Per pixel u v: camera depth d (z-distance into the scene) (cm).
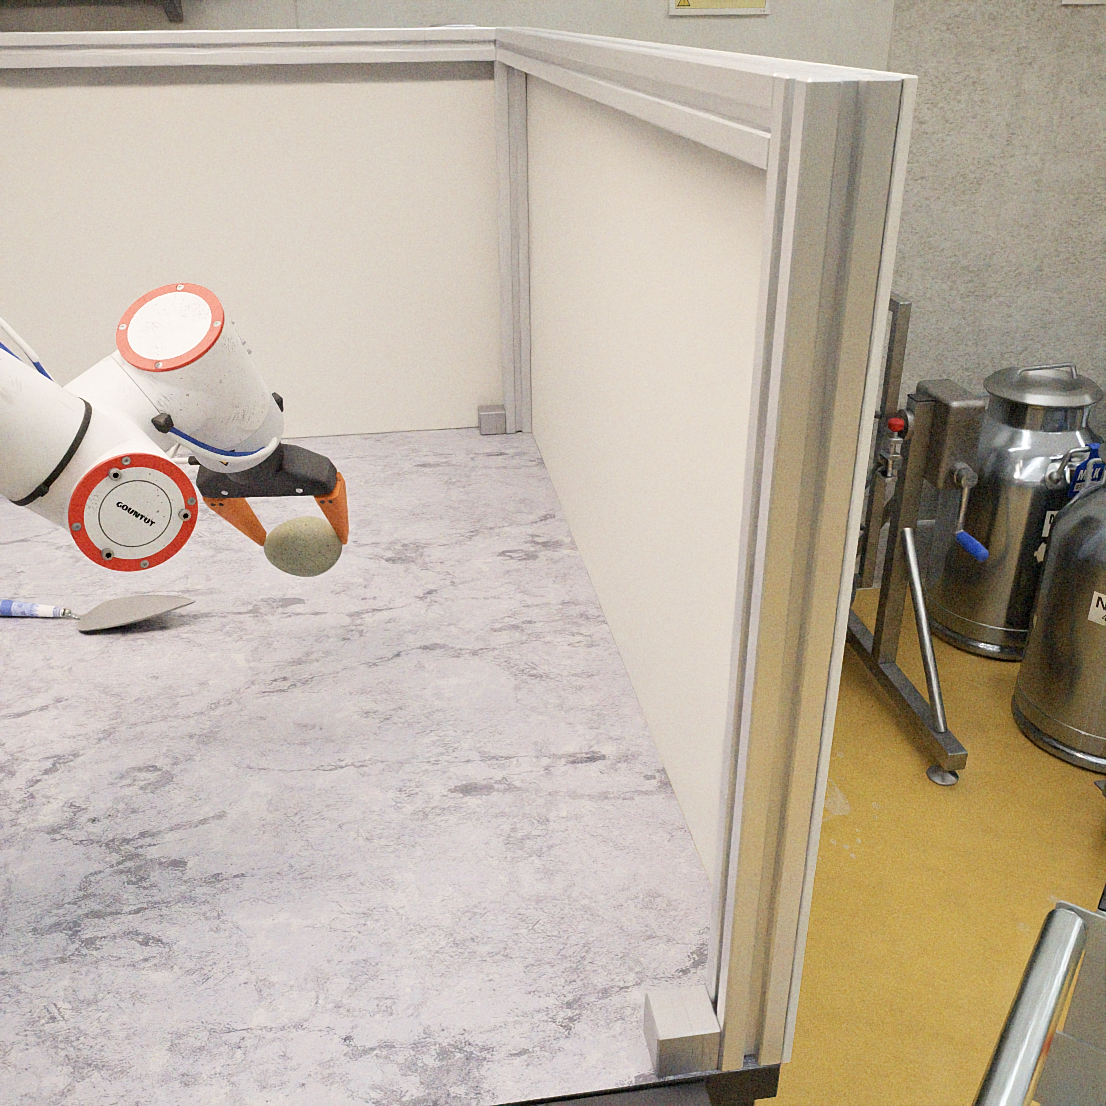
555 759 96.5
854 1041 159.7
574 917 79.8
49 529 139.9
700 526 78.1
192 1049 69.9
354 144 151.8
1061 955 81.7
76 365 159.2
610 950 77.0
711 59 57.3
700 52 65.6
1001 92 235.4
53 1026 71.6
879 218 45.8
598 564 120.4
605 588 117.2
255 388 84.7
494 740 99.0
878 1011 164.5
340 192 154.3
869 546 222.4
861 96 44.0
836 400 49.1
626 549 104.6
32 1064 69.0
